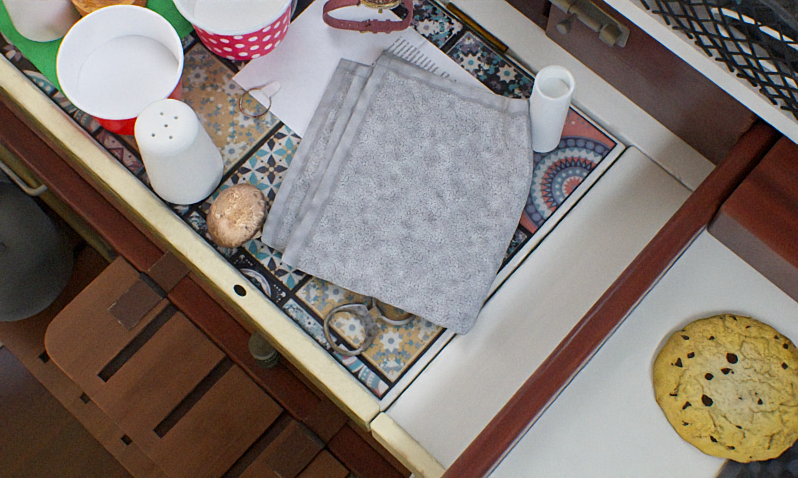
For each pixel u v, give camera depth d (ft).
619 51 2.668
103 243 4.794
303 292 2.661
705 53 2.210
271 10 2.892
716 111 2.556
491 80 2.844
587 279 2.656
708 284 2.526
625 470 2.388
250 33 2.720
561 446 2.409
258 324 2.599
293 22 2.912
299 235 2.641
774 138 2.528
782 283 2.486
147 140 2.518
